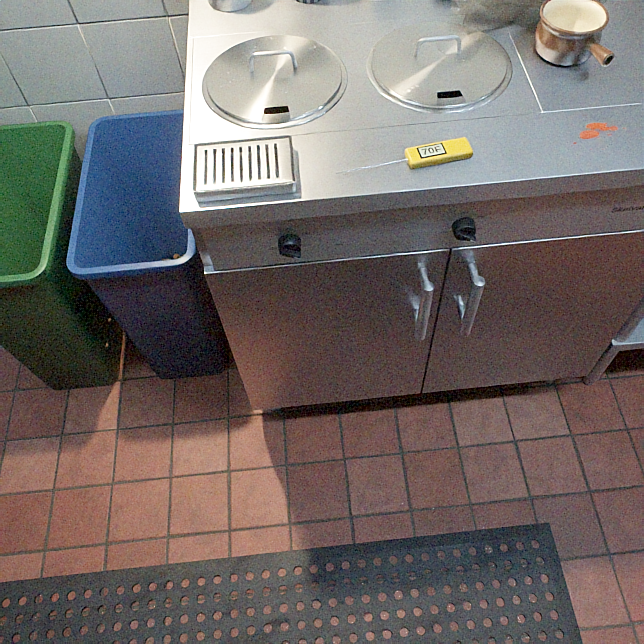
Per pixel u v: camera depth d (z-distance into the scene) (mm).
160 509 1621
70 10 1371
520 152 995
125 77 1524
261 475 1662
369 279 1167
